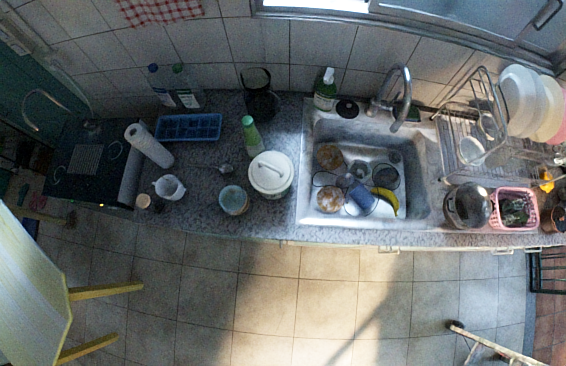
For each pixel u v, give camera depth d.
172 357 1.404
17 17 0.489
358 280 1.540
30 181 1.795
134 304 1.506
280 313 1.492
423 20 0.585
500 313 1.406
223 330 1.462
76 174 0.800
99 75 0.868
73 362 1.328
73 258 1.595
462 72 0.707
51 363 0.731
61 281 0.844
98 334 1.432
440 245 0.782
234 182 0.862
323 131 1.014
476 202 0.796
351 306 1.492
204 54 0.781
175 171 0.879
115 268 1.578
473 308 1.437
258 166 0.726
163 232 1.651
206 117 0.917
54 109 1.144
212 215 0.831
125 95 1.022
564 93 0.465
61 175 0.801
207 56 0.790
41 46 0.655
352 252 1.592
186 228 0.820
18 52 0.631
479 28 0.555
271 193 0.712
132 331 1.449
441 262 1.547
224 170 0.873
